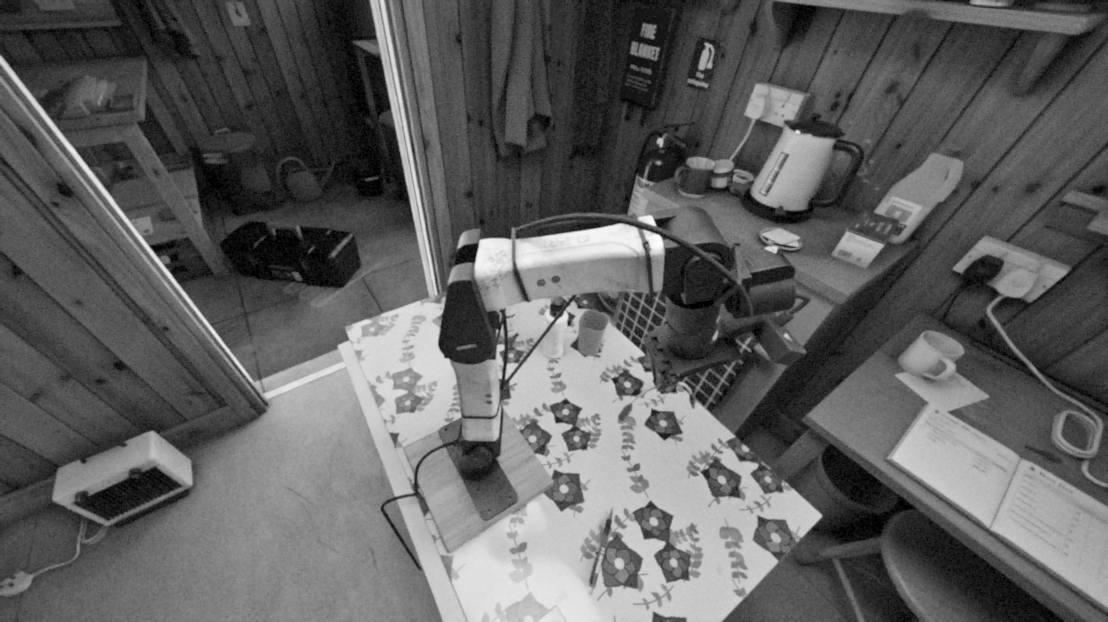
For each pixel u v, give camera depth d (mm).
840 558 1110
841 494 1161
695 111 1361
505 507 657
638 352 956
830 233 1008
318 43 2837
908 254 985
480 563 621
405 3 1054
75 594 1144
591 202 1977
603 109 1504
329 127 3188
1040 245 840
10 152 822
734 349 470
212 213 2720
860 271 890
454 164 1427
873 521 1358
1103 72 705
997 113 821
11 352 1028
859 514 1166
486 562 622
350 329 984
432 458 726
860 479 1300
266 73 2774
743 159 1288
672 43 1328
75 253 984
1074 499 674
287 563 1216
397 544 1263
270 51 2718
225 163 2487
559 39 1372
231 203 2643
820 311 907
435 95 1248
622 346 969
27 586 1151
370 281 2230
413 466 714
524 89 1217
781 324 456
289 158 2708
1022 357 881
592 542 648
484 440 593
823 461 1346
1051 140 778
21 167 843
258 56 2698
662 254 351
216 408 1465
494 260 379
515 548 638
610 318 2013
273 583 1177
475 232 418
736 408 1227
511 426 779
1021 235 857
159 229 2012
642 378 899
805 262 910
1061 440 747
